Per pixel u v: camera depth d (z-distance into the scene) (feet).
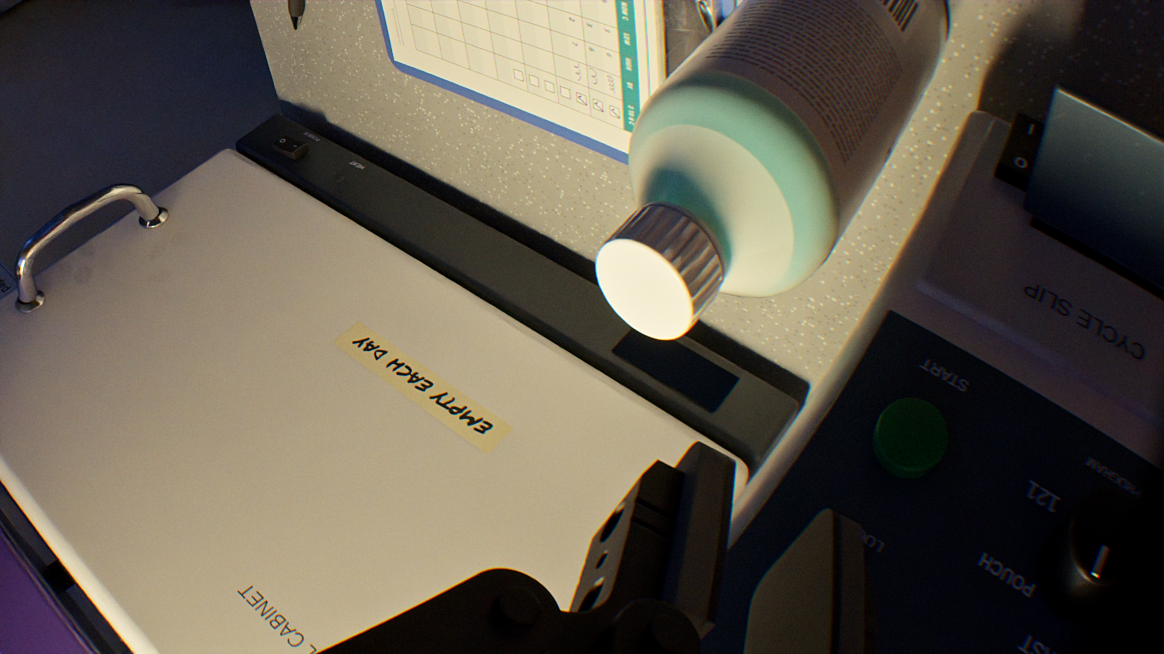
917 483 0.521
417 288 1.771
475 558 1.299
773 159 0.699
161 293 1.974
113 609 1.422
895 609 0.457
